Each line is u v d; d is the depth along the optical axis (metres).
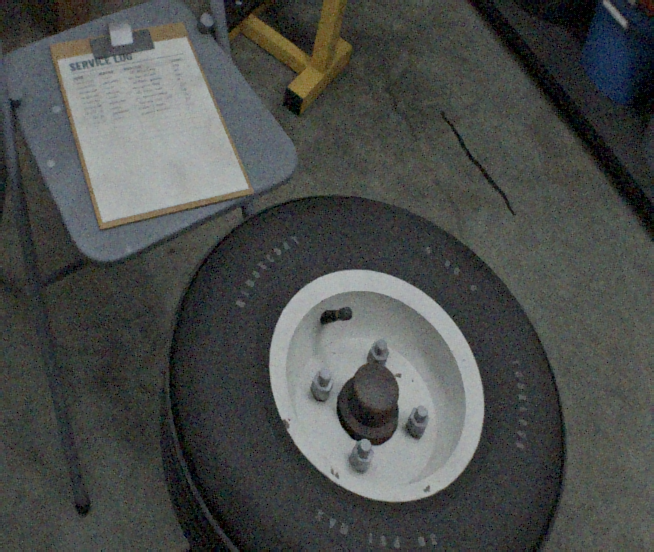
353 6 2.351
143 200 1.195
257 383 0.815
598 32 2.235
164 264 1.744
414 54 2.300
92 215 1.166
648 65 2.192
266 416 0.799
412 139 2.115
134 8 1.415
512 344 0.910
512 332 0.919
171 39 1.387
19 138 1.829
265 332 0.852
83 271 1.688
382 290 0.927
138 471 1.494
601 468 1.725
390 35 2.320
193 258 1.769
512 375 0.889
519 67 2.387
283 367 0.847
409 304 0.926
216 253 0.899
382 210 0.970
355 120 2.103
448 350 0.911
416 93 2.213
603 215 2.141
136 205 1.188
